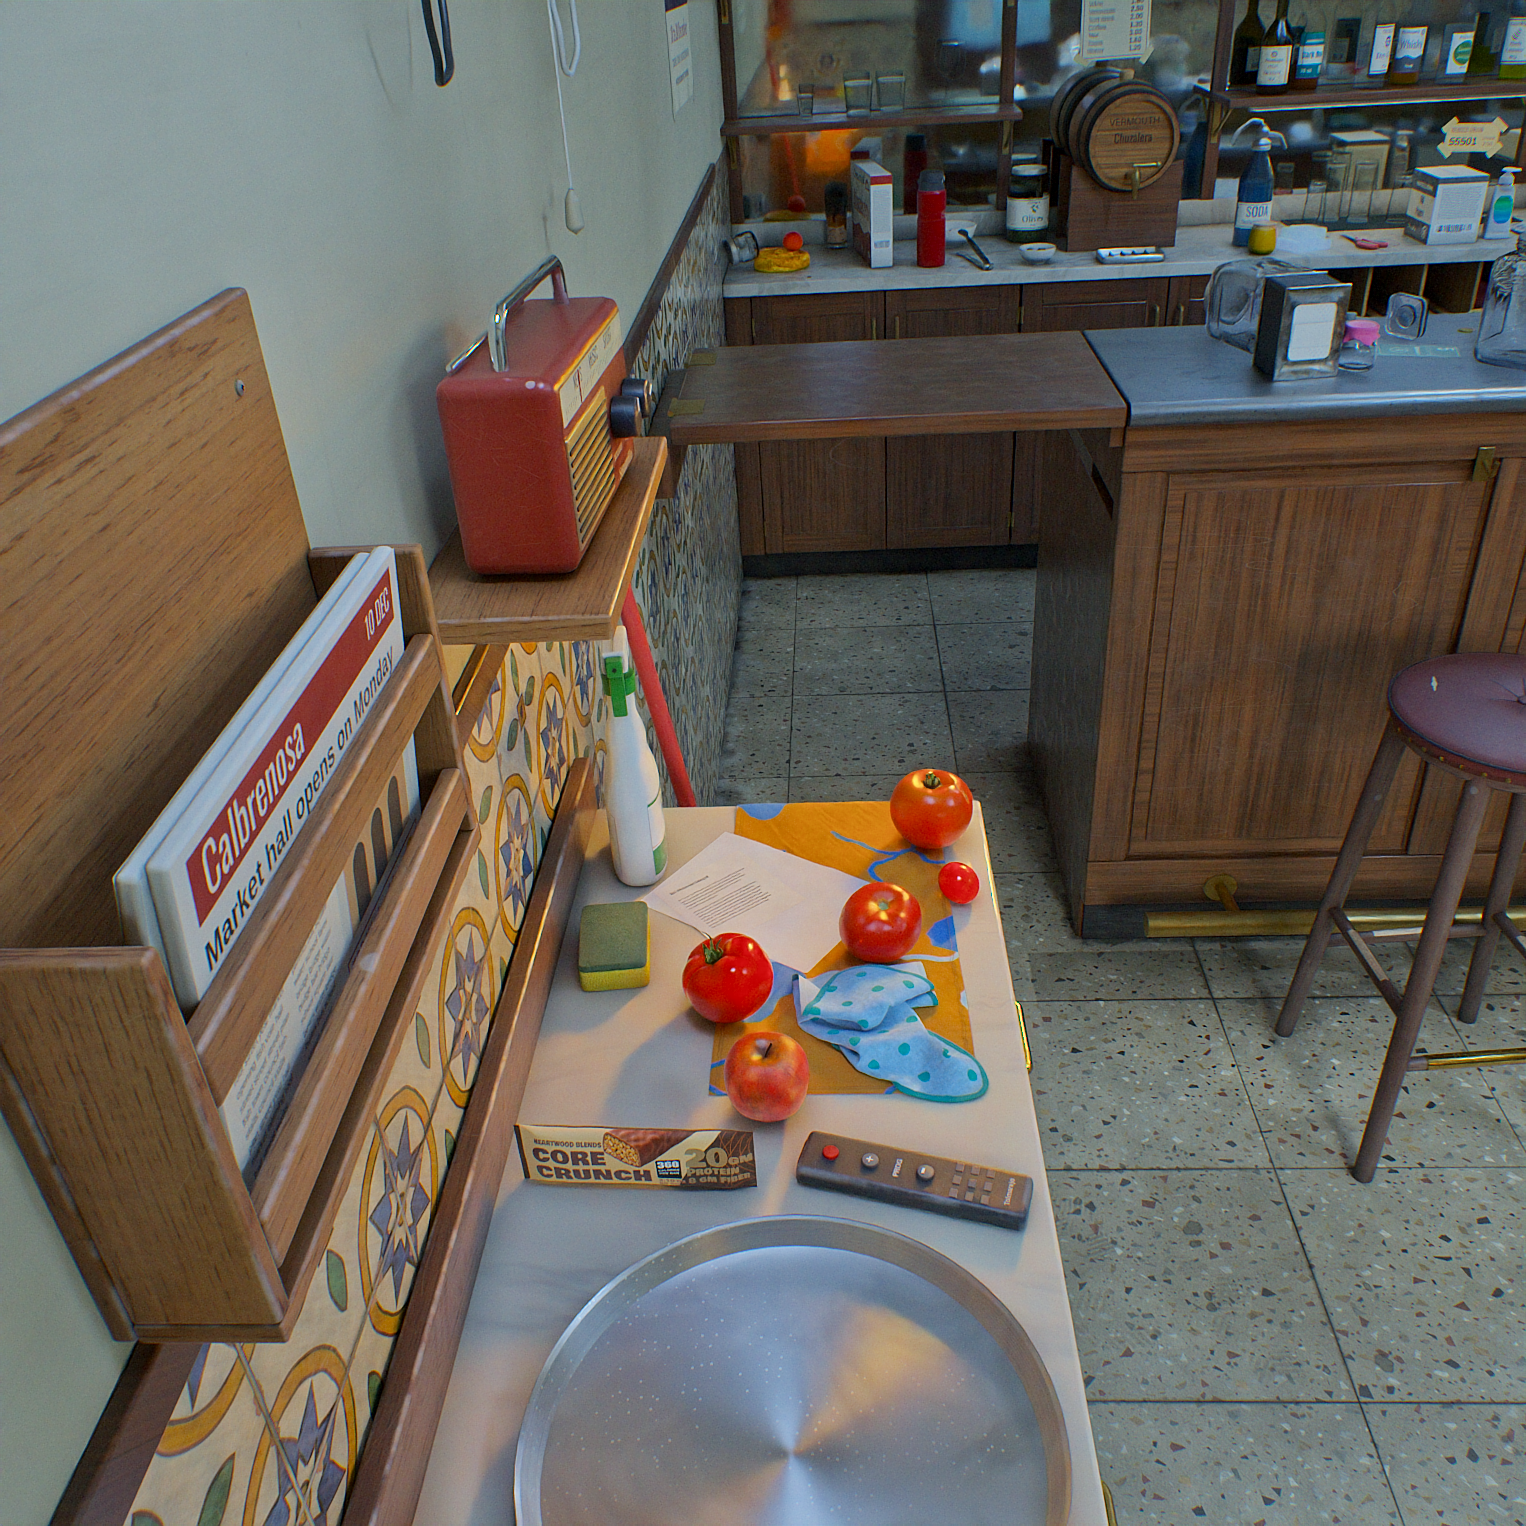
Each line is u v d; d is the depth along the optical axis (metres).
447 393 0.893
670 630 2.400
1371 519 2.144
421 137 1.011
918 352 2.344
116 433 0.550
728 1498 0.842
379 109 0.918
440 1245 0.939
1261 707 2.330
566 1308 0.971
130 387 0.562
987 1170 1.035
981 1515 0.825
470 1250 0.980
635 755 1.339
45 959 0.446
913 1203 1.023
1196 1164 2.155
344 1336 0.799
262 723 0.554
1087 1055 2.374
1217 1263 1.996
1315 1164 2.141
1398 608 2.222
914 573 4.176
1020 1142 1.079
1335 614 2.233
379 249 0.911
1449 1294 1.930
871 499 4.026
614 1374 0.920
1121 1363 1.867
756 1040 1.096
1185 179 3.980
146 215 0.602
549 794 1.388
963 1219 1.018
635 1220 1.034
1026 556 4.147
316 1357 0.757
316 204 0.801
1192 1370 1.852
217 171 0.673
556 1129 1.040
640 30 2.213
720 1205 1.042
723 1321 0.950
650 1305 0.965
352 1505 0.784
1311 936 2.254
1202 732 2.361
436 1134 0.985
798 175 4.018
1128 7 3.753
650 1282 0.976
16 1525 0.486
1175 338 2.329
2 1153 0.483
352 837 0.629
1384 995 2.027
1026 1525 0.818
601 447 1.018
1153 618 2.251
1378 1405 1.794
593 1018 1.231
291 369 0.758
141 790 0.562
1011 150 3.946
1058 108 3.895
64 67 0.541
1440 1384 1.815
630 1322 0.954
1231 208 4.005
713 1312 0.957
